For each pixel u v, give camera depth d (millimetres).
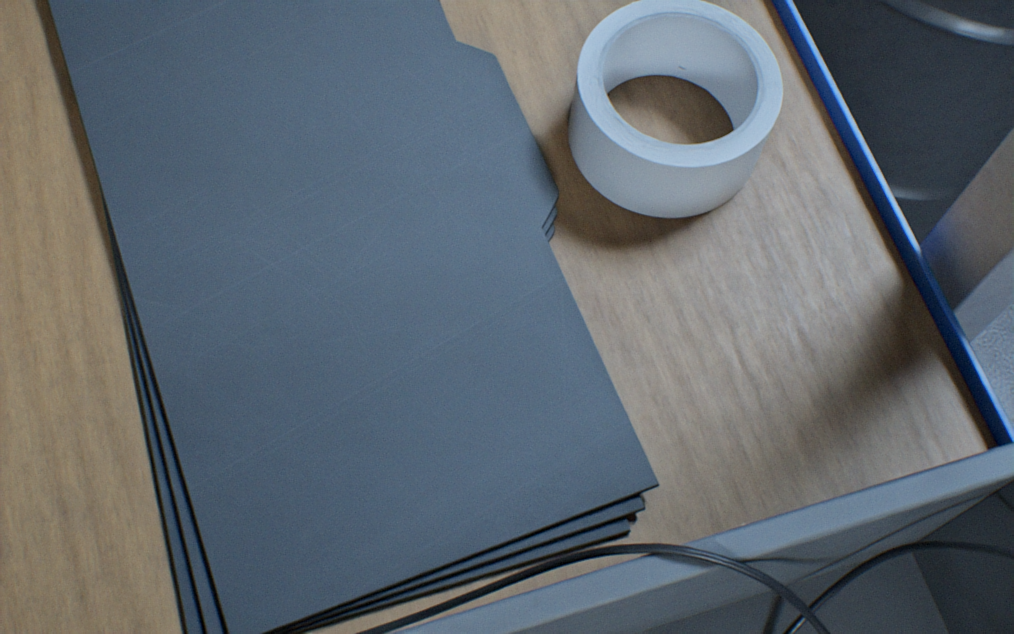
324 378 528
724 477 528
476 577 502
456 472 512
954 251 558
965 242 548
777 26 637
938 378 552
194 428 516
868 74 1256
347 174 574
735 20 577
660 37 592
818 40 1275
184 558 500
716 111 612
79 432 526
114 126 581
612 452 518
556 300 549
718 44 584
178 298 543
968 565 457
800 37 624
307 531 498
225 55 602
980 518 439
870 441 537
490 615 380
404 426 520
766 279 571
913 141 1315
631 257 574
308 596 487
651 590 387
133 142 578
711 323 560
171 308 540
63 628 489
